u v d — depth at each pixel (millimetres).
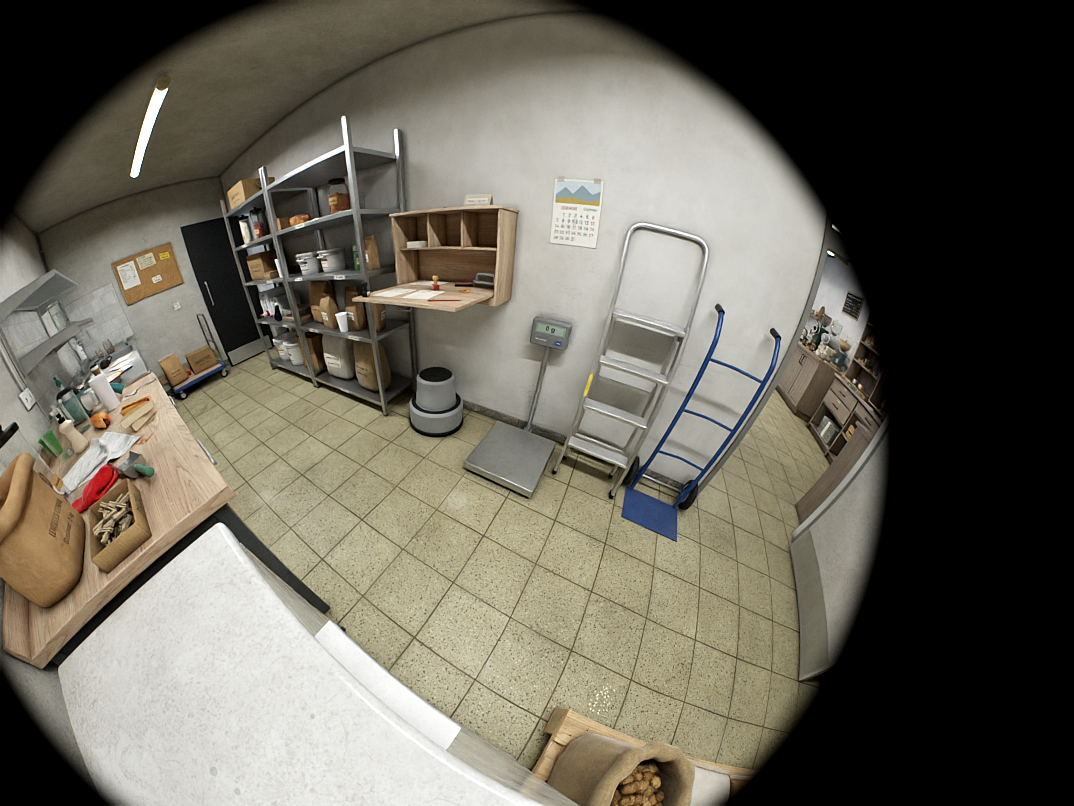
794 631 551
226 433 2158
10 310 424
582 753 444
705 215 629
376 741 230
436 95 886
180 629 315
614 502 1413
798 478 1256
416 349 2166
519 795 172
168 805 108
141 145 779
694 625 825
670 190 665
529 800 164
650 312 1047
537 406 1791
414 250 1589
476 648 947
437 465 1737
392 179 1377
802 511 988
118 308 2025
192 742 193
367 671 308
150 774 134
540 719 713
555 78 578
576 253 1111
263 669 289
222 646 306
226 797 148
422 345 2103
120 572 349
